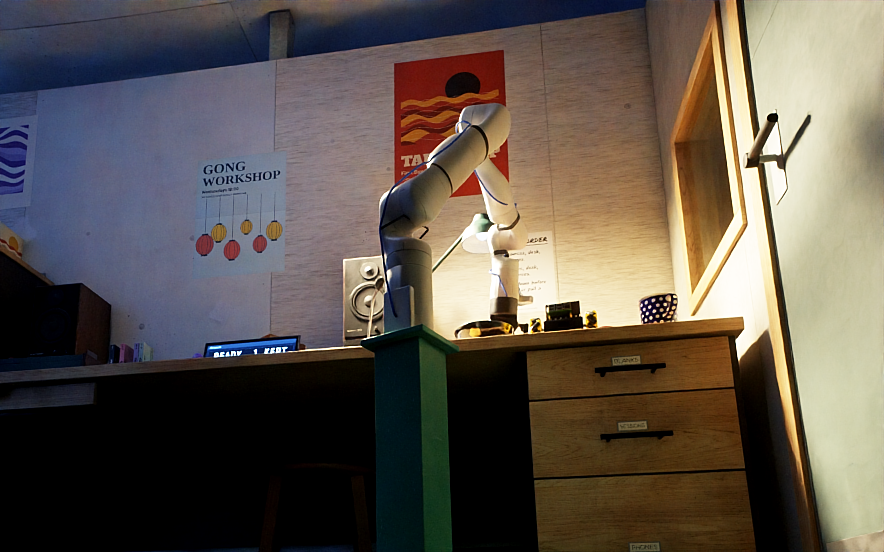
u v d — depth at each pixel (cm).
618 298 247.6
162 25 307.1
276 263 270.4
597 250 252.8
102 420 197.2
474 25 310.1
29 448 226.7
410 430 129.0
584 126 264.6
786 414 149.2
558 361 169.5
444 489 131.7
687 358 165.1
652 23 259.0
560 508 161.5
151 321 273.5
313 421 230.6
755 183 160.2
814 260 135.1
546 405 167.5
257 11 300.9
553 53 273.6
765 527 168.9
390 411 132.3
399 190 141.9
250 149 284.6
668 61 238.1
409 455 128.1
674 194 238.5
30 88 341.9
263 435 246.9
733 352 165.6
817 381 136.5
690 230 223.5
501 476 236.0
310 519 242.5
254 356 180.0
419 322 135.5
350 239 268.7
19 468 246.0
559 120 266.7
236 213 278.1
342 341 259.7
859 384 120.5
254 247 273.4
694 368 164.3
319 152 279.4
